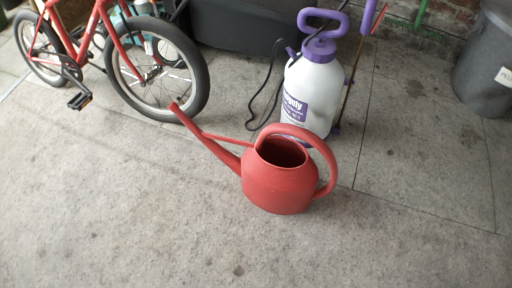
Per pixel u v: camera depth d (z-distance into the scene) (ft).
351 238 2.527
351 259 2.408
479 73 3.123
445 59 4.182
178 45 2.529
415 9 3.820
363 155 3.079
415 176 2.903
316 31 2.273
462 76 3.452
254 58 4.091
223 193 2.826
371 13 2.039
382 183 2.866
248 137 3.237
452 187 2.802
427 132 3.270
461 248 2.381
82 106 3.015
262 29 3.368
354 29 4.537
